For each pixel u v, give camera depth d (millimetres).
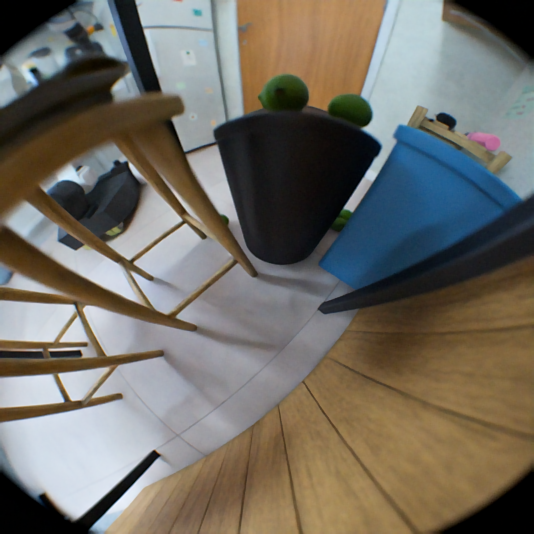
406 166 120
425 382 84
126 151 147
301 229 282
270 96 105
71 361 116
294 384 304
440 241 152
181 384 293
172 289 431
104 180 555
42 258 61
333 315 396
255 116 101
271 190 196
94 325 349
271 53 326
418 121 168
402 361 134
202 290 292
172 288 433
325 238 531
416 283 116
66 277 84
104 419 184
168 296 419
